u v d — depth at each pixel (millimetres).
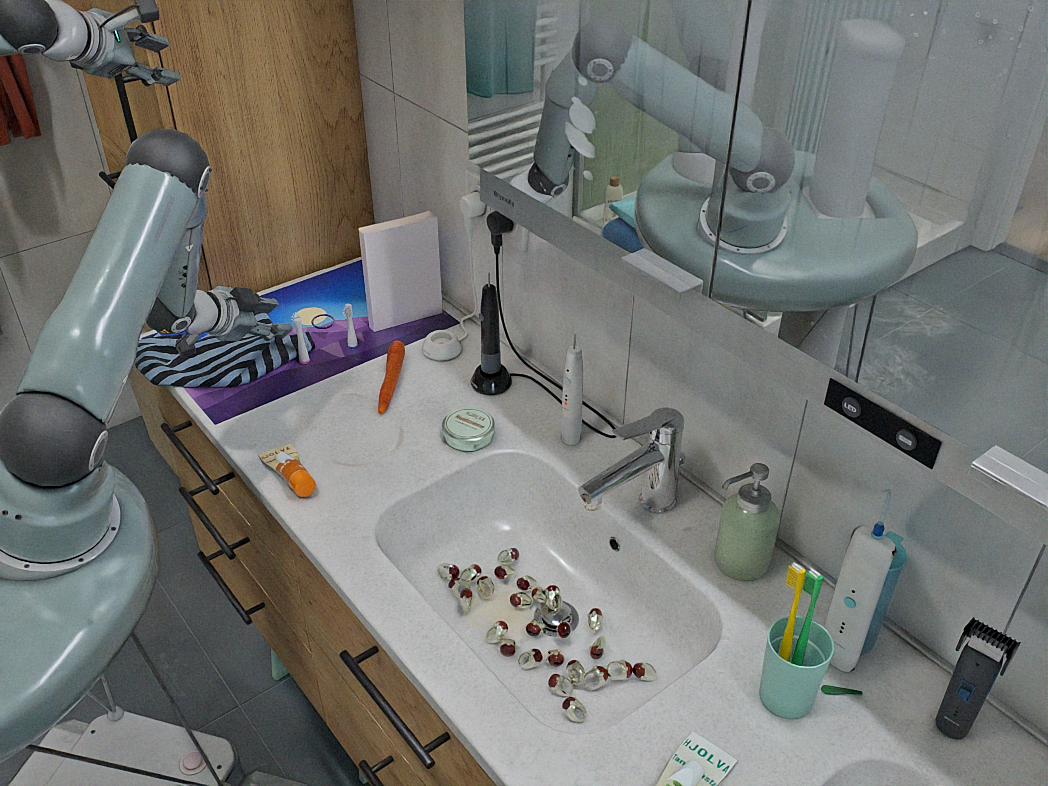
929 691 1132
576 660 1274
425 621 1207
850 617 1101
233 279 1778
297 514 1352
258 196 1729
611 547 1366
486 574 1420
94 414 1061
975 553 1066
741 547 1223
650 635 1322
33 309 2528
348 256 1915
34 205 2405
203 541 1940
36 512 1073
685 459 1413
